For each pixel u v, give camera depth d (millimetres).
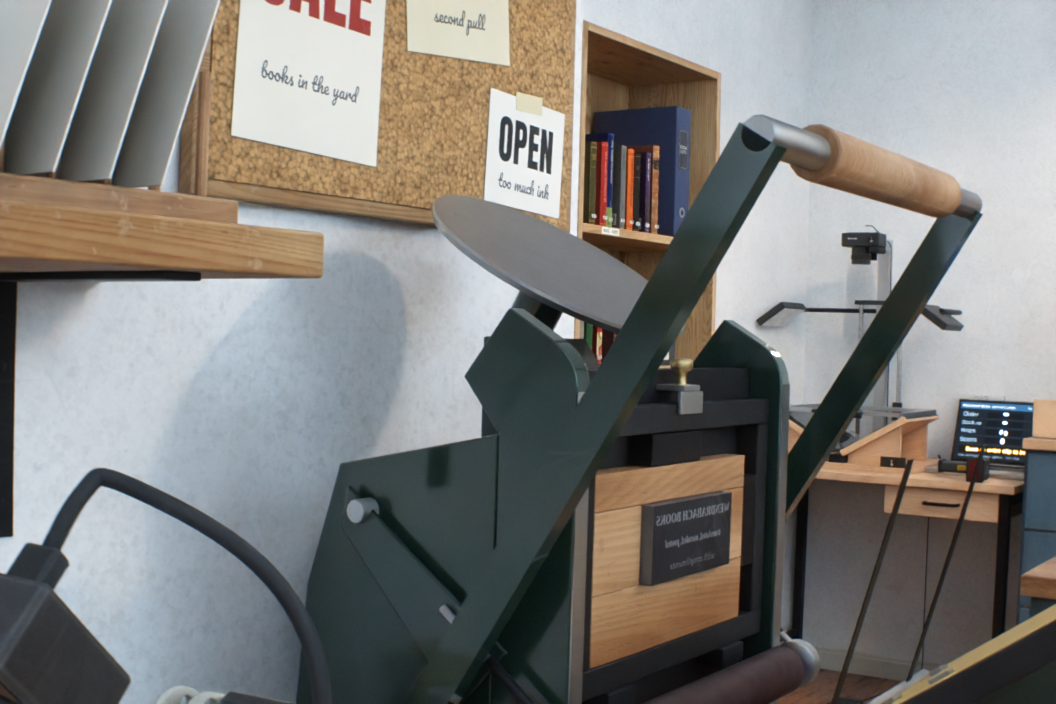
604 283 863
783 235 4547
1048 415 3653
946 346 4428
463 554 737
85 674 297
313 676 322
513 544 679
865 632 4582
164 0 567
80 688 296
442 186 955
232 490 820
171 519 781
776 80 4471
